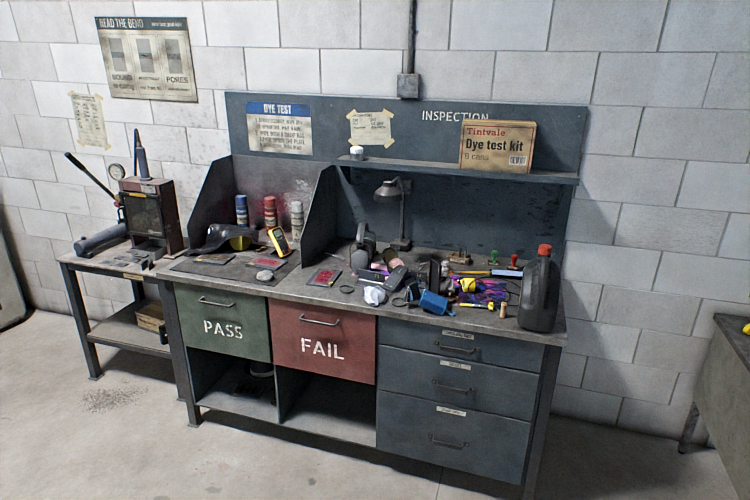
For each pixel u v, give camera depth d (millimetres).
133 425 2508
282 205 2595
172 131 2657
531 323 1702
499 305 1891
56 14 2596
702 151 1949
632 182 2067
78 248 2527
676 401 2382
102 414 2581
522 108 2061
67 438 2425
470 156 2041
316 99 2317
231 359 2717
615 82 1947
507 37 2000
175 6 2379
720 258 2078
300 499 2109
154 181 2473
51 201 3130
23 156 3053
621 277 2232
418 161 2265
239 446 2382
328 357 2048
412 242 2452
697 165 1973
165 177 2789
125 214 2532
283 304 2012
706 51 1826
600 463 2316
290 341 2078
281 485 2174
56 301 3492
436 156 2249
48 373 2897
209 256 2269
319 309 1966
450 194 2297
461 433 1989
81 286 3353
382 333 1918
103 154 2860
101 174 2922
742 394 1863
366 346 1966
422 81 2165
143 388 2777
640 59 1894
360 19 2148
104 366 2963
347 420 2342
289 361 2123
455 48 2074
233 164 2589
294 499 2108
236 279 2071
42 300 3533
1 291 3224
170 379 2853
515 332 1722
